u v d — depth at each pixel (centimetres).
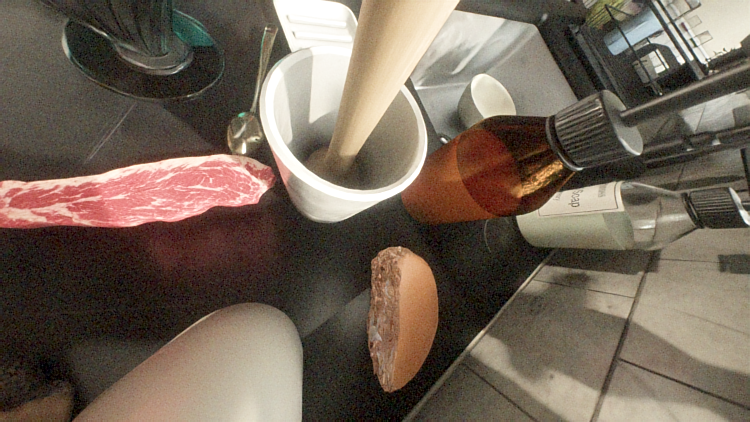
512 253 22.6
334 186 5.8
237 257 12.4
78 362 9.1
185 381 5.7
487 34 51.2
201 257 11.7
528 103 63.1
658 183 31.7
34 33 11.4
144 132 12.2
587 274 19.6
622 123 7.2
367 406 13.1
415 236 18.0
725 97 76.3
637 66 70.4
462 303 18.1
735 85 5.3
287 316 12.2
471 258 20.0
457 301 18.0
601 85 51.2
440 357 15.9
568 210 19.2
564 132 7.9
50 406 7.7
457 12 40.2
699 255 16.5
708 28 233.8
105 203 10.0
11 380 7.5
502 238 22.6
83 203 9.8
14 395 7.4
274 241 13.5
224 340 7.5
